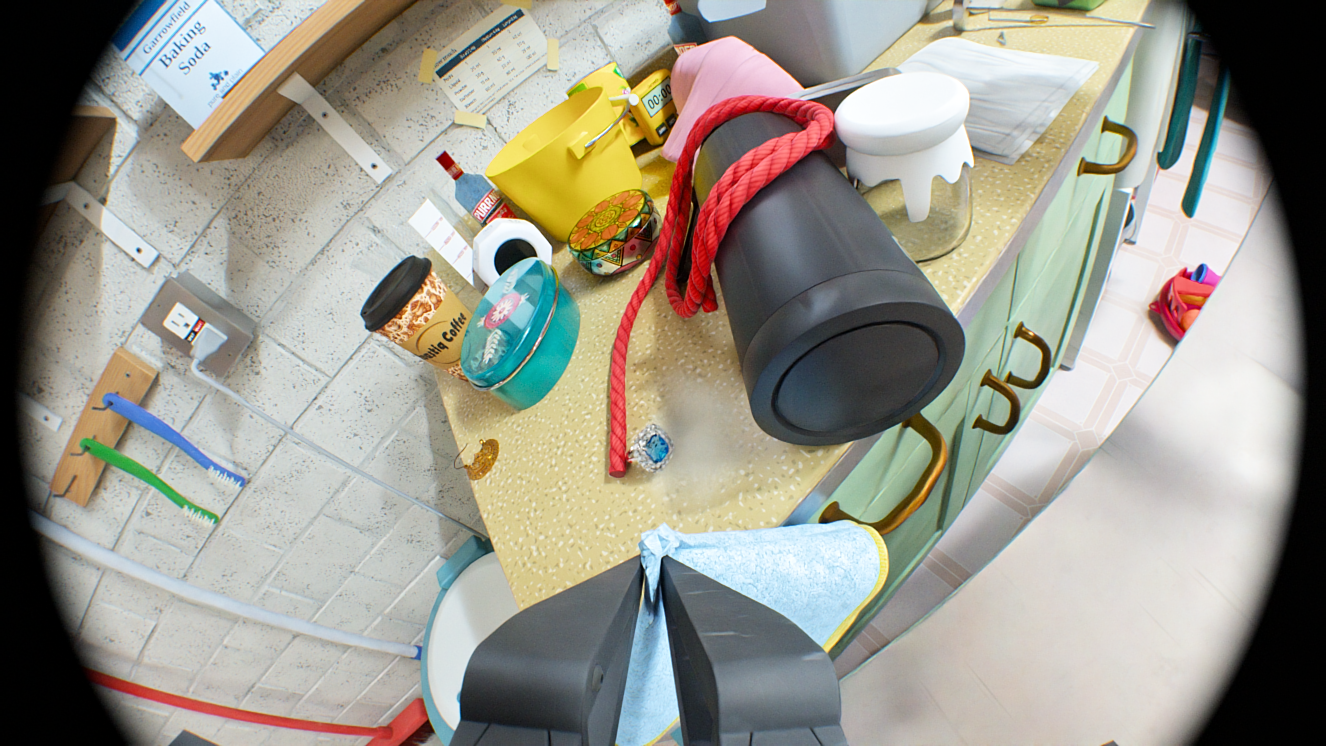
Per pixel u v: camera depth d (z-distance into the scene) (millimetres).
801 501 201
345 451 589
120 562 387
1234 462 188
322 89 386
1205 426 211
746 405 243
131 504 415
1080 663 193
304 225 439
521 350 310
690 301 246
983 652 228
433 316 352
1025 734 188
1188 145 941
